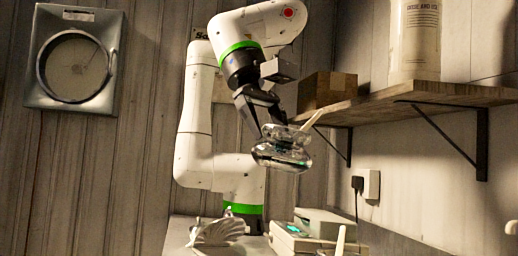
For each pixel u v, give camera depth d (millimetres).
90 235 1408
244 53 776
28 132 1443
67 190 1425
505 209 633
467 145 731
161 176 1427
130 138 1442
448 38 815
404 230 909
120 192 1422
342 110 891
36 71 1337
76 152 1439
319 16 1485
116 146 1435
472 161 686
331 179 1382
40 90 1333
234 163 1169
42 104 1328
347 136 1278
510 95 600
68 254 1401
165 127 1446
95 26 1355
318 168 1427
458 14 791
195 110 1218
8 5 1498
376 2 1160
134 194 1421
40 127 1449
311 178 1423
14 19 1488
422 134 873
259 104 786
